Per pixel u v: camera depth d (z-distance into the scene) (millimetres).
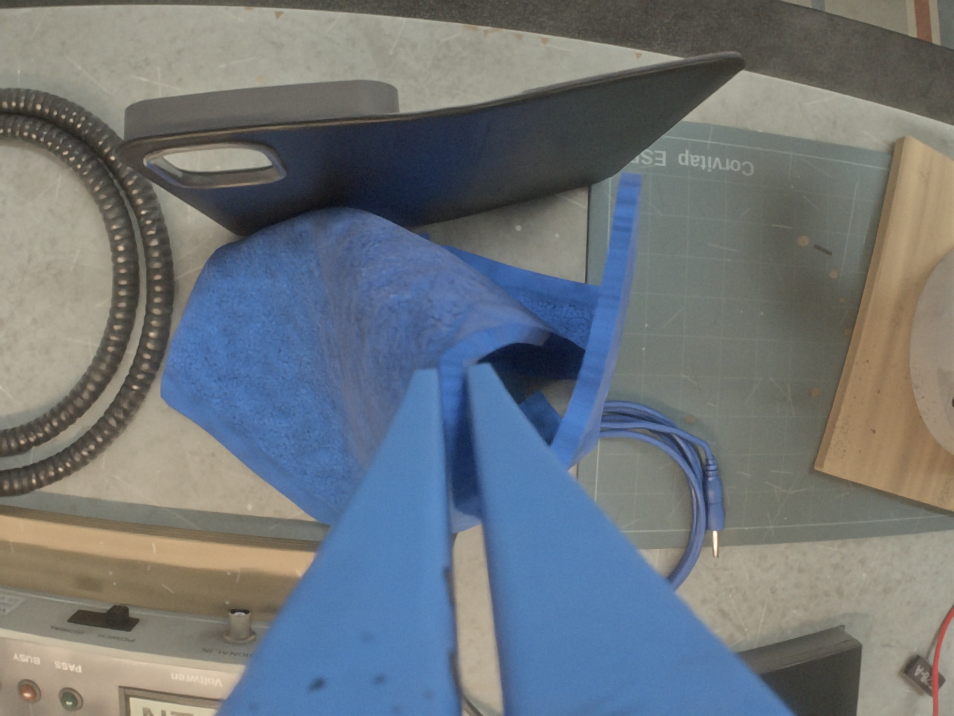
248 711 53
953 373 307
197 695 256
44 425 291
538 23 1193
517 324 130
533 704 53
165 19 301
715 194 331
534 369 292
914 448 339
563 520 73
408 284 158
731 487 340
